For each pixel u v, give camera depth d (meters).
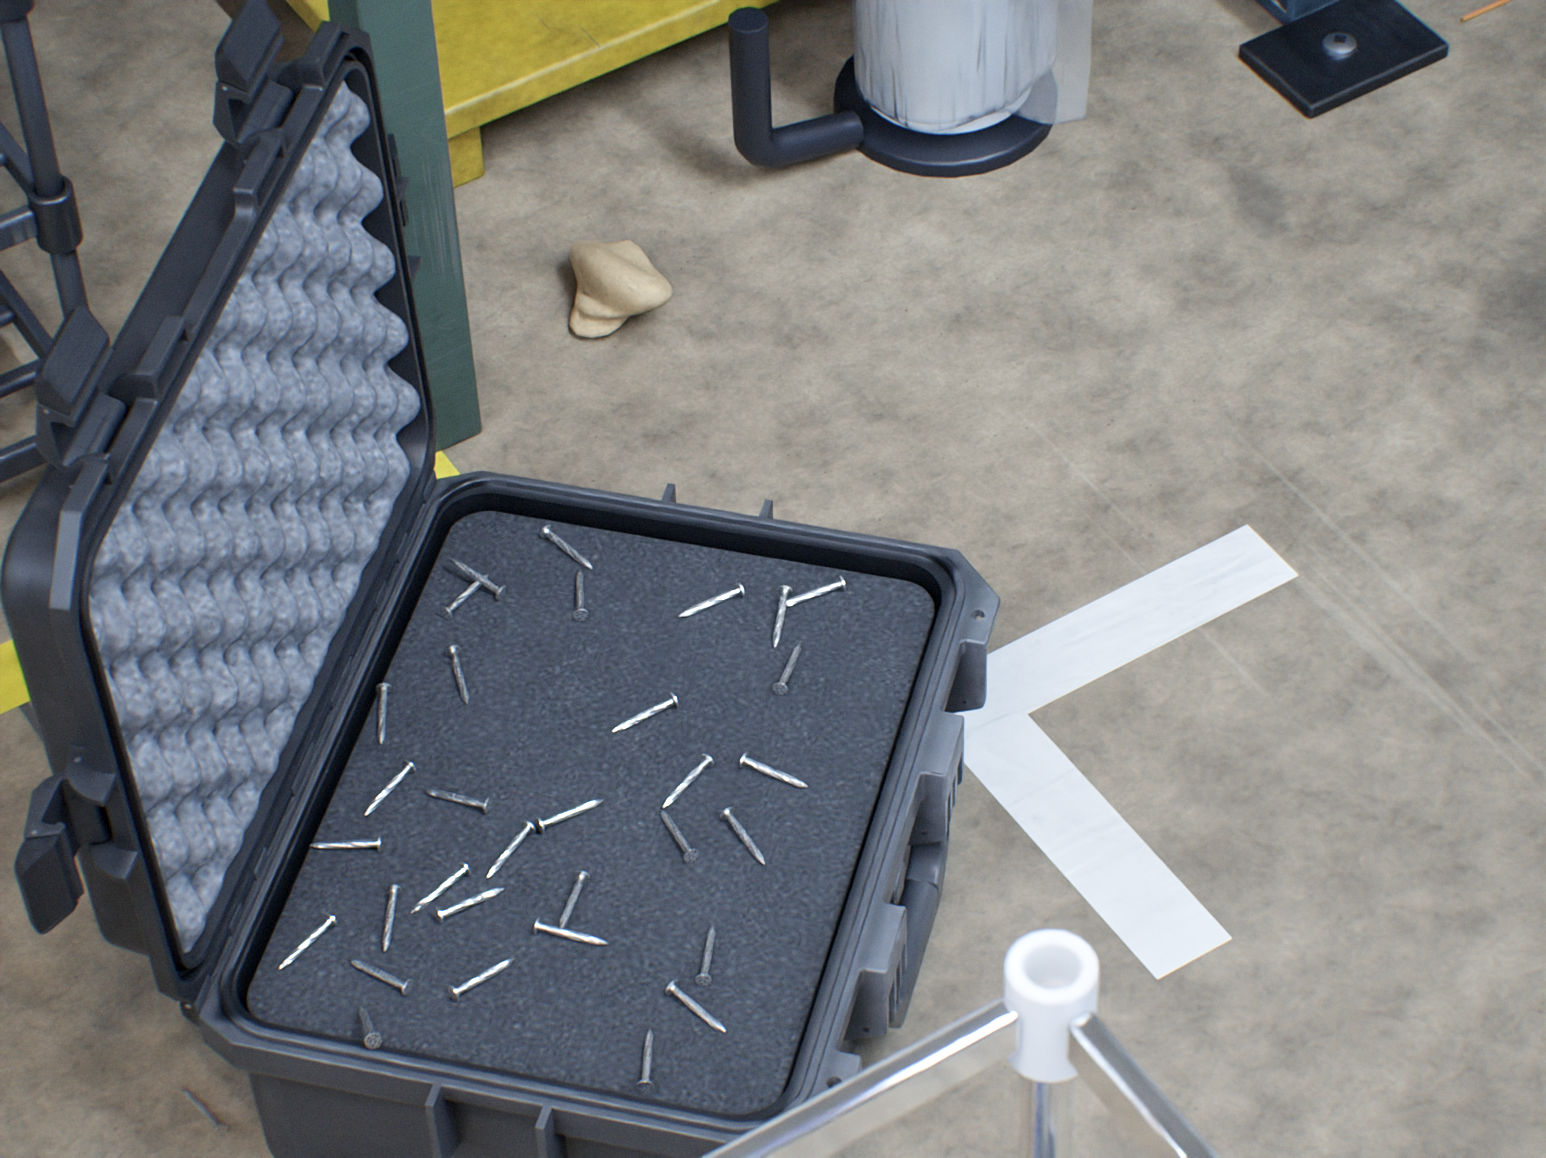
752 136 2.492
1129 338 2.432
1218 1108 2.030
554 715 2.070
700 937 1.964
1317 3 2.629
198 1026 2.087
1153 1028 2.066
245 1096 2.054
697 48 2.642
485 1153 1.953
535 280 2.486
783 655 2.095
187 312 1.804
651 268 2.443
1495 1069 2.041
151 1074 2.066
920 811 2.045
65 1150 2.033
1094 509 2.331
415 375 2.121
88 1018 2.092
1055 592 2.286
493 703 2.077
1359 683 2.229
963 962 2.101
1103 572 2.295
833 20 2.658
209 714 1.914
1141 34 2.638
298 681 2.017
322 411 1.988
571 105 2.605
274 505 1.986
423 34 2.158
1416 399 2.387
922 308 2.457
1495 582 2.280
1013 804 2.174
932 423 2.386
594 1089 1.889
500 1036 1.926
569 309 2.467
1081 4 2.662
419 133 2.204
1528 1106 2.024
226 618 1.909
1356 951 2.097
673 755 2.048
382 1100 1.941
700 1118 1.869
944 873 2.088
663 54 2.639
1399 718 2.210
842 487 2.350
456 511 2.172
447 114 2.490
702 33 2.653
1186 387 2.401
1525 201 2.510
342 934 1.973
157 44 2.664
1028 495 2.341
